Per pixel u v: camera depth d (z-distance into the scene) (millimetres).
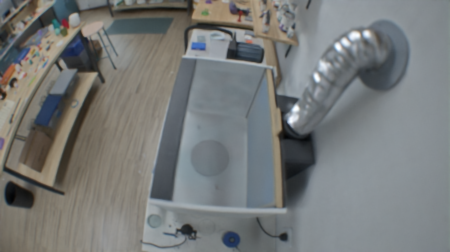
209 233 758
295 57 798
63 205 1317
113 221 1361
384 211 257
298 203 640
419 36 181
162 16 2917
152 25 2740
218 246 733
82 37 1412
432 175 163
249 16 1457
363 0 320
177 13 3000
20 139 1509
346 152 422
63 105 1603
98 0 2834
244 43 1033
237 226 786
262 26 762
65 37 1189
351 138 407
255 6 887
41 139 1228
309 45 658
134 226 1376
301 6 711
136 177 1590
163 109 1970
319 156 553
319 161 549
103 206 1407
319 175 536
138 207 1463
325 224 449
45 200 1283
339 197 418
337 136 469
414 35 193
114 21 2786
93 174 1531
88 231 1263
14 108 794
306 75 687
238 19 1398
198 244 728
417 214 175
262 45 1341
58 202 1316
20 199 1017
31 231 1065
